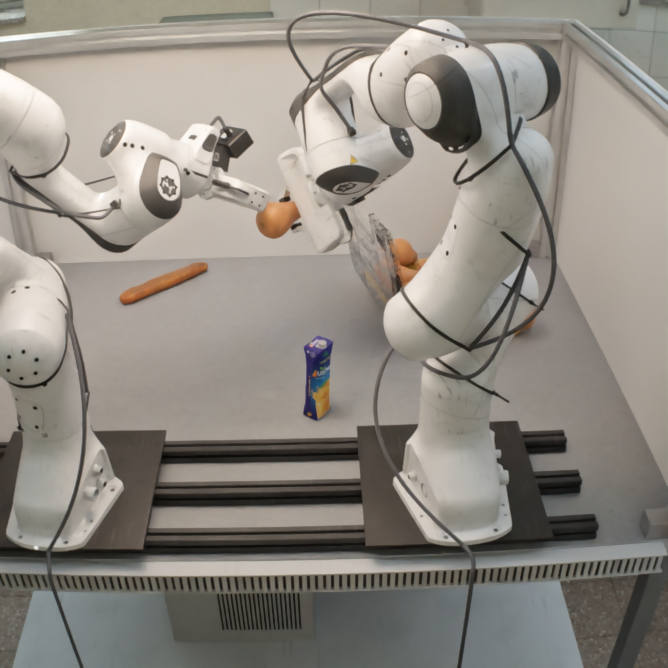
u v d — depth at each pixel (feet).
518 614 6.590
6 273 3.894
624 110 5.203
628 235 5.266
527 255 3.606
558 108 6.325
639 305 5.119
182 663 6.230
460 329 3.804
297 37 5.995
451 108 3.201
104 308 6.442
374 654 6.304
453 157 6.671
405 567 4.272
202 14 8.022
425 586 4.326
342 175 4.445
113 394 5.519
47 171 4.020
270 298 6.529
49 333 3.737
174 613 6.215
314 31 6.000
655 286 4.847
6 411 5.365
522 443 4.876
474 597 6.757
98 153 6.561
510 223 3.450
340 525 4.382
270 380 5.635
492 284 3.689
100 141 6.507
